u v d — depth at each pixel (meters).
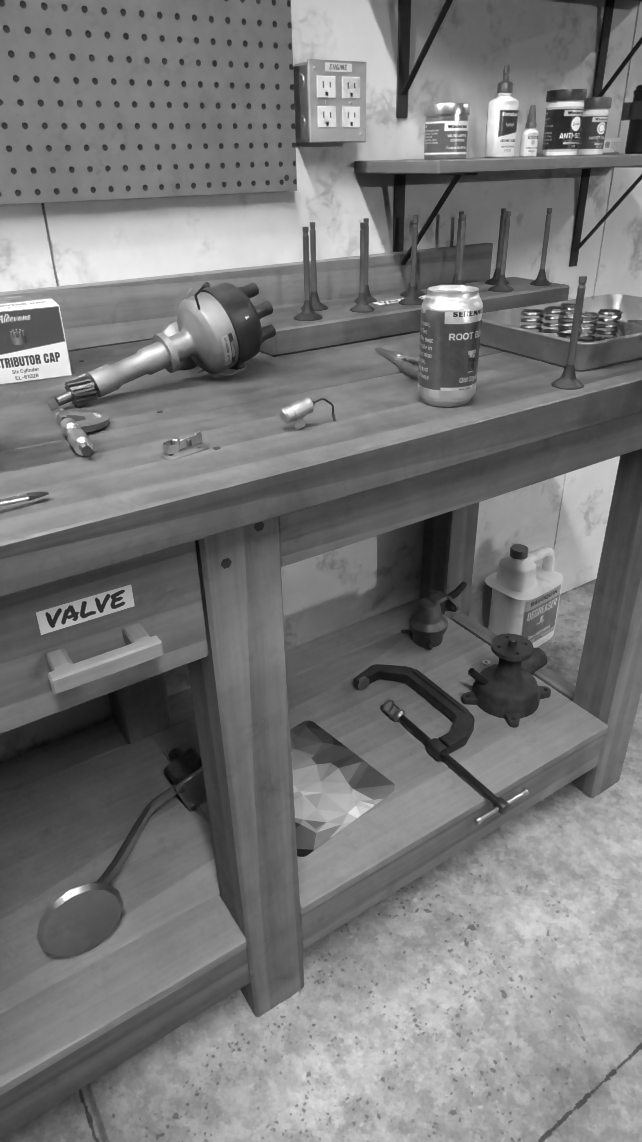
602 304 1.199
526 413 0.812
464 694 1.442
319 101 1.113
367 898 1.155
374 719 1.403
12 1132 0.990
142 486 0.636
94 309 1.086
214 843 1.012
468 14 1.244
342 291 1.307
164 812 1.213
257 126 1.102
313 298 1.139
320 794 1.239
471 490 0.895
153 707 1.354
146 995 0.948
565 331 0.960
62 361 0.955
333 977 1.168
